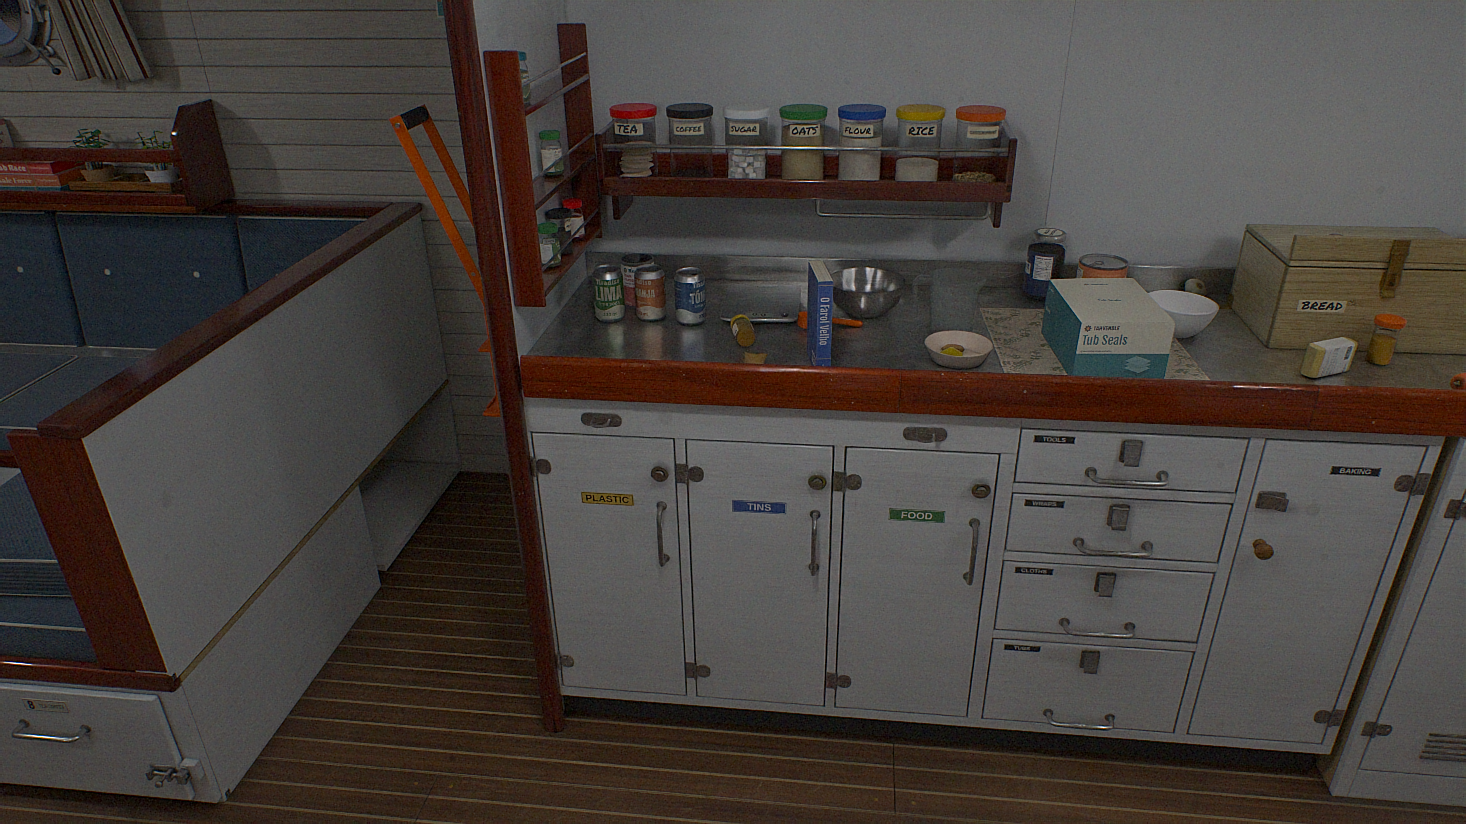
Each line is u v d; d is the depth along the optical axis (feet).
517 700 7.919
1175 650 6.640
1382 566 6.141
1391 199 6.927
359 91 9.298
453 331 10.359
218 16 9.132
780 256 7.645
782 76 7.044
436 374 10.333
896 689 7.078
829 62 6.961
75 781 6.939
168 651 6.387
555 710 7.497
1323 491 5.954
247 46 9.230
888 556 6.556
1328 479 5.914
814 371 5.930
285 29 9.112
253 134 9.622
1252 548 6.194
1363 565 6.154
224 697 6.992
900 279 7.055
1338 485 5.924
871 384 5.919
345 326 8.436
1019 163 7.122
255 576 7.299
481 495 10.721
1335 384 5.931
